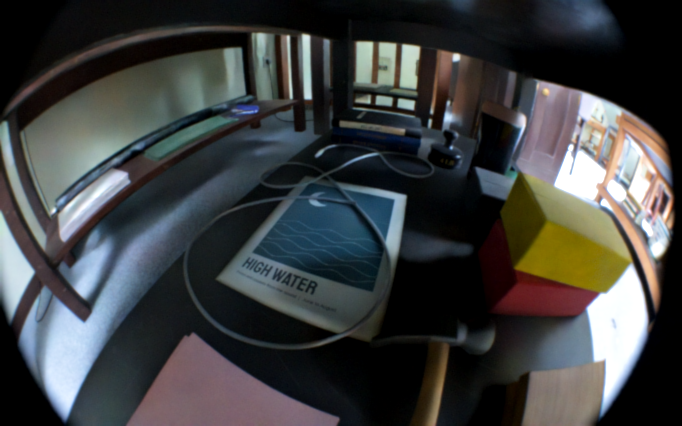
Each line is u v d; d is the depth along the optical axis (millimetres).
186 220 537
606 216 102
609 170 451
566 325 119
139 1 84
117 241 445
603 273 76
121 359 107
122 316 269
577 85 179
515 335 141
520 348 127
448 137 412
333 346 163
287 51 1329
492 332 124
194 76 803
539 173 690
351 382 136
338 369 146
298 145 955
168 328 157
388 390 127
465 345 133
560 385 53
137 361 114
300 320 184
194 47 642
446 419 94
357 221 297
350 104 762
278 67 1359
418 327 148
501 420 71
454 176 408
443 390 118
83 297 258
